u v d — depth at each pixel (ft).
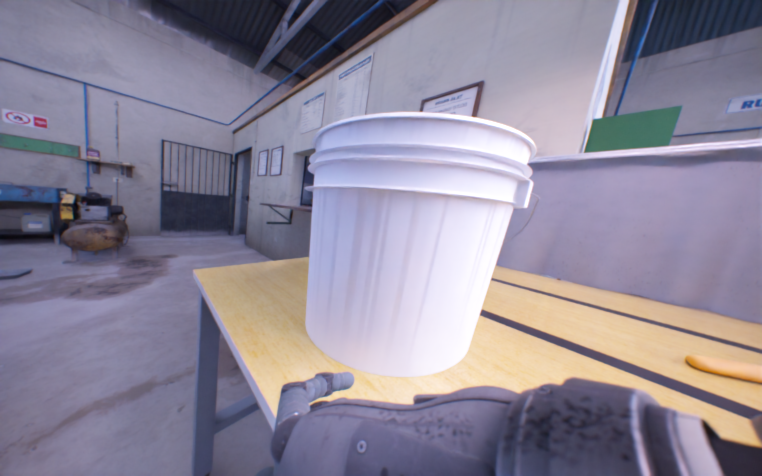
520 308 1.495
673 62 9.146
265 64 12.290
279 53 12.544
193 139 12.009
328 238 0.798
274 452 0.242
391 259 0.692
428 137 0.614
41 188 8.035
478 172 0.651
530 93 2.931
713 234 1.765
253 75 13.334
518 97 3.026
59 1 8.404
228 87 12.603
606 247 2.148
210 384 1.781
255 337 0.923
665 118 2.424
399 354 0.755
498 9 3.203
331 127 0.736
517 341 1.078
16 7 7.851
